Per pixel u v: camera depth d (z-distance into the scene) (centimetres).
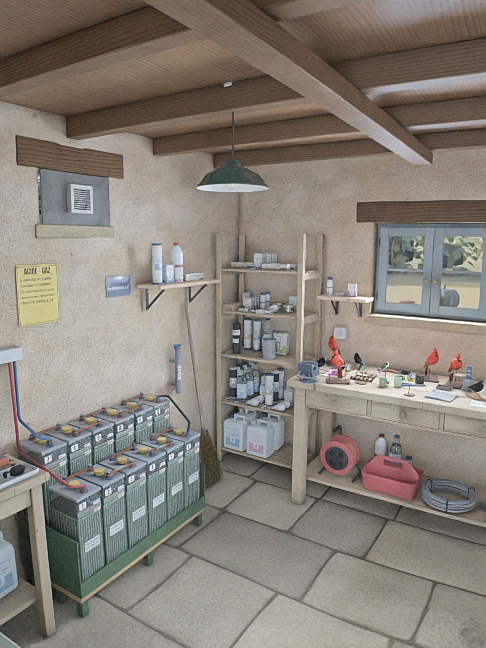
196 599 236.9
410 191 320.4
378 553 273.3
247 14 101.3
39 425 249.6
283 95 178.9
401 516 311.2
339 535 291.2
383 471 314.5
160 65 171.5
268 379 366.3
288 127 249.5
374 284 355.5
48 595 208.0
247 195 386.4
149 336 315.2
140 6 126.4
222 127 268.4
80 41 140.8
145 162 297.0
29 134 228.0
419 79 153.3
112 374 290.1
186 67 173.7
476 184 298.1
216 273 366.9
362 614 226.6
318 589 244.3
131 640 210.2
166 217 318.0
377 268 351.0
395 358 341.2
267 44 109.6
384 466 313.7
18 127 222.8
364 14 130.0
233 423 381.8
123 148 280.7
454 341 318.9
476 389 275.4
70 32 142.1
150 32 126.8
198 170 342.0
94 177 262.8
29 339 238.8
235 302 384.1
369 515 313.0
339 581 250.3
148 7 126.1
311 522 305.4
